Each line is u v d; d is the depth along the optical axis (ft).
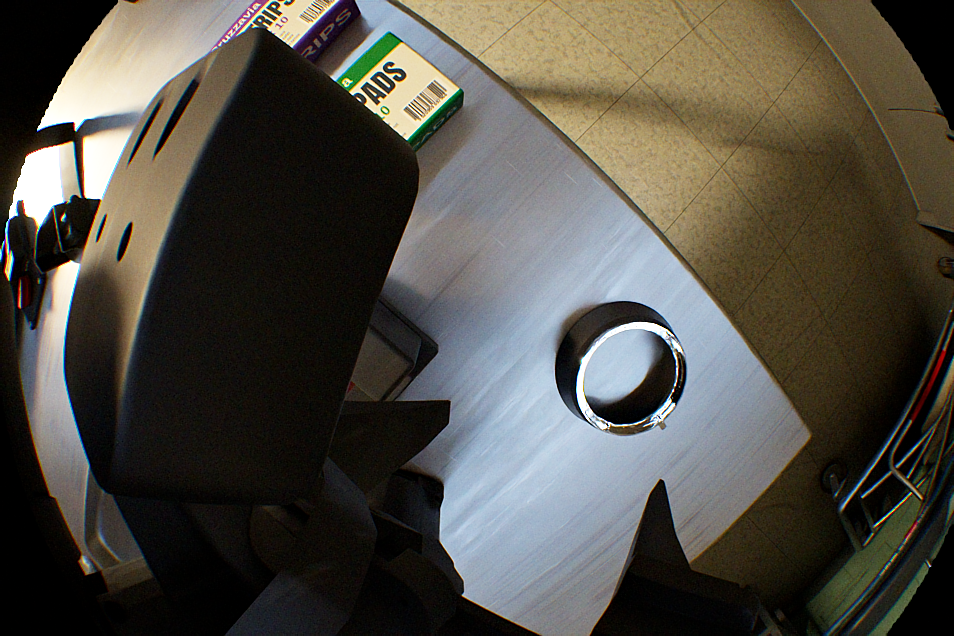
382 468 0.547
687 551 0.986
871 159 3.608
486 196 0.777
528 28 3.207
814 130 3.514
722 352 0.872
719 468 0.935
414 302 0.808
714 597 0.212
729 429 0.914
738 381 0.890
